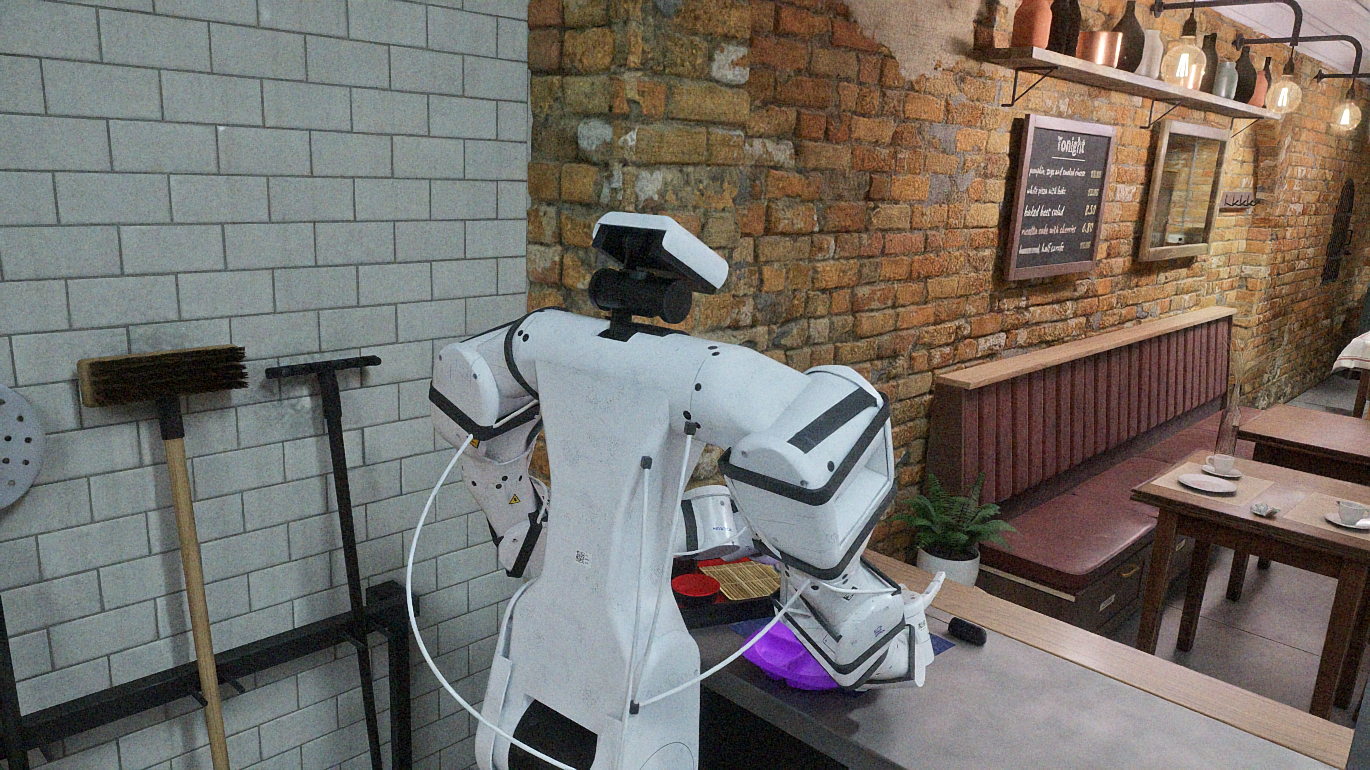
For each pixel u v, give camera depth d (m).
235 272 1.548
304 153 1.588
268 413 1.635
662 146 1.778
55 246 1.360
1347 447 3.601
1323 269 7.745
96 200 1.385
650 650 0.967
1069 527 3.433
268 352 1.613
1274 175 6.115
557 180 1.869
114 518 1.494
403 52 1.676
